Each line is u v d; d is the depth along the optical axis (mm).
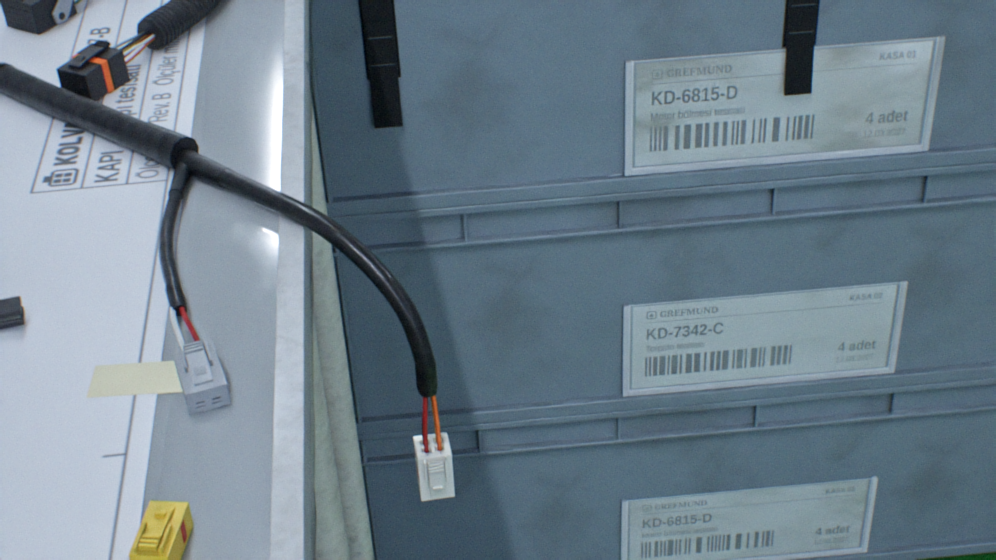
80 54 726
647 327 1431
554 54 1248
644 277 1397
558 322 1420
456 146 1293
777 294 1423
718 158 1322
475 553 1600
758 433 1530
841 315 1443
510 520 1575
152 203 646
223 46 774
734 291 1416
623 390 1473
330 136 1276
